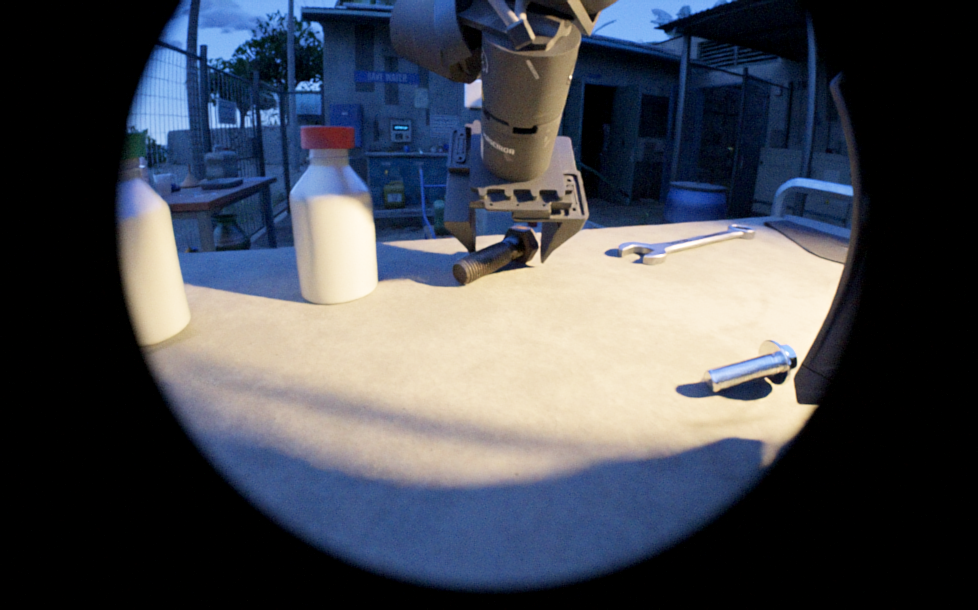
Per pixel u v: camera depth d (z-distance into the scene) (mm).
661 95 6237
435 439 131
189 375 149
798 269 325
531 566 82
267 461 111
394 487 108
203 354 169
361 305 242
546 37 171
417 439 131
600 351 195
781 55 4124
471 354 190
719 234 428
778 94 4649
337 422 136
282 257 332
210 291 246
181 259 308
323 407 144
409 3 199
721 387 152
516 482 113
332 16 3908
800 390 107
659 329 218
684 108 3731
